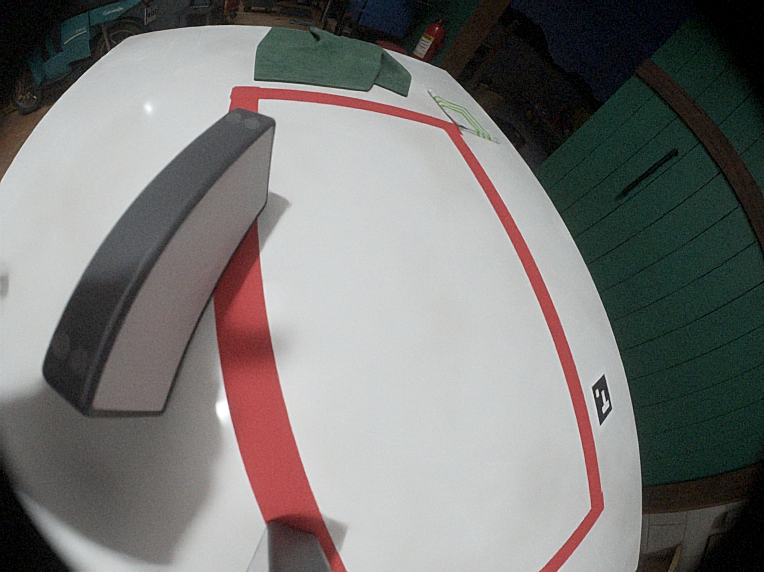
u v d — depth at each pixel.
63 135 0.101
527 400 0.189
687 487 0.381
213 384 0.113
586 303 0.304
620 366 0.292
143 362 0.070
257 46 0.272
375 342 0.161
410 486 0.128
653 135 0.649
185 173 0.078
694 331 0.586
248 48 0.269
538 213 0.345
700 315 0.562
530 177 0.402
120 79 0.154
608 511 0.171
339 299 0.164
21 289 0.060
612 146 0.863
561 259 0.317
